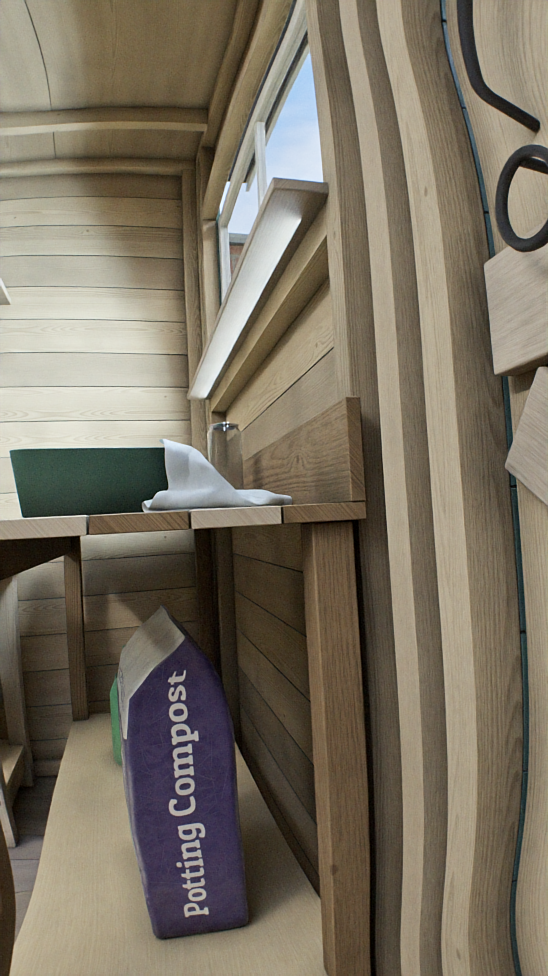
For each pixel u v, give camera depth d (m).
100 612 1.928
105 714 1.820
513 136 0.421
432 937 0.526
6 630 1.721
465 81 0.470
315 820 1.051
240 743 1.824
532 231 0.390
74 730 1.670
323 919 0.638
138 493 0.702
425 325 0.498
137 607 1.961
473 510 0.456
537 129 0.390
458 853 0.461
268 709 1.412
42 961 0.675
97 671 1.913
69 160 1.943
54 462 0.667
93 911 0.762
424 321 0.499
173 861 0.714
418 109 0.476
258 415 1.391
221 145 1.500
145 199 2.058
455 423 0.458
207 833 0.731
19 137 1.734
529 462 0.413
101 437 1.966
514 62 0.399
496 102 0.378
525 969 0.432
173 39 1.381
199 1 1.265
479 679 0.447
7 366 1.898
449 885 0.471
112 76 1.507
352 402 0.633
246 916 0.739
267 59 1.139
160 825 0.711
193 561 2.021
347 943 0.605
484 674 0.449
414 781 0.549
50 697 1.866
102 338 1.988
